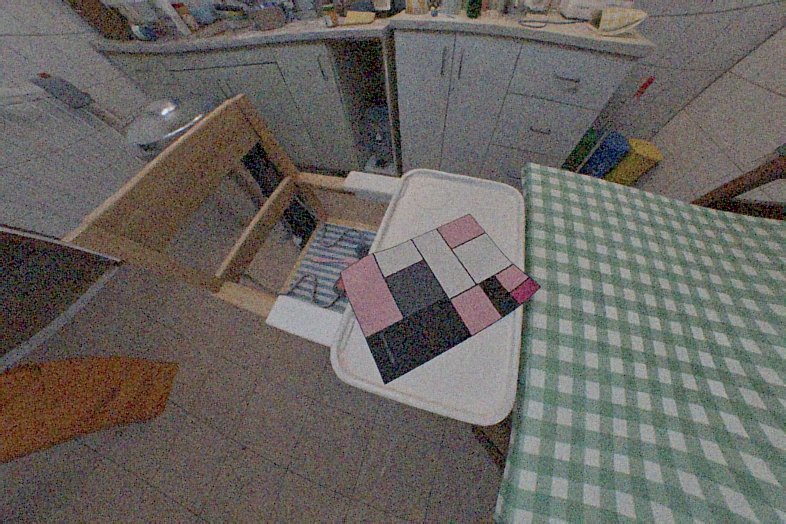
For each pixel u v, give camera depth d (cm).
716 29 70.4
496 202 41.0
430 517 67.5
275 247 126.6
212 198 105.9
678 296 30.4
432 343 29.3
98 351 97.8
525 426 23.9
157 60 94.2
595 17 59.9
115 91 104.5
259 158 88.6
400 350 29.0
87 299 113.6
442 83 83.5
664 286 31.4
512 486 21.2
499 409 24.4
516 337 28.0
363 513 68.5
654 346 27.1
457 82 81.5
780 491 19.6
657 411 23.2
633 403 24.0
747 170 65.2
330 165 144.3
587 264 33.9
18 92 81.2
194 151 27.3
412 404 24.8
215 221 139.6
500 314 30.6
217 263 122.9
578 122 80.1
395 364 28.2
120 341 100.4
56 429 57.3
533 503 20.1
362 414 85.4
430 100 91.6
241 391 89.6
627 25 55.5
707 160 77.2
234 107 30.9
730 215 38.2
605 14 55.5
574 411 24.3
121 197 20.7
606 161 108.5
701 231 36.5
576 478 20.8
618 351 27.2
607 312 29.9
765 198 60.2
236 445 79.1
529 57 66.1
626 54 55.5
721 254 33.7
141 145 71.3
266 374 93.2
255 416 84.8
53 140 91.9
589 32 58.3
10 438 52.4
